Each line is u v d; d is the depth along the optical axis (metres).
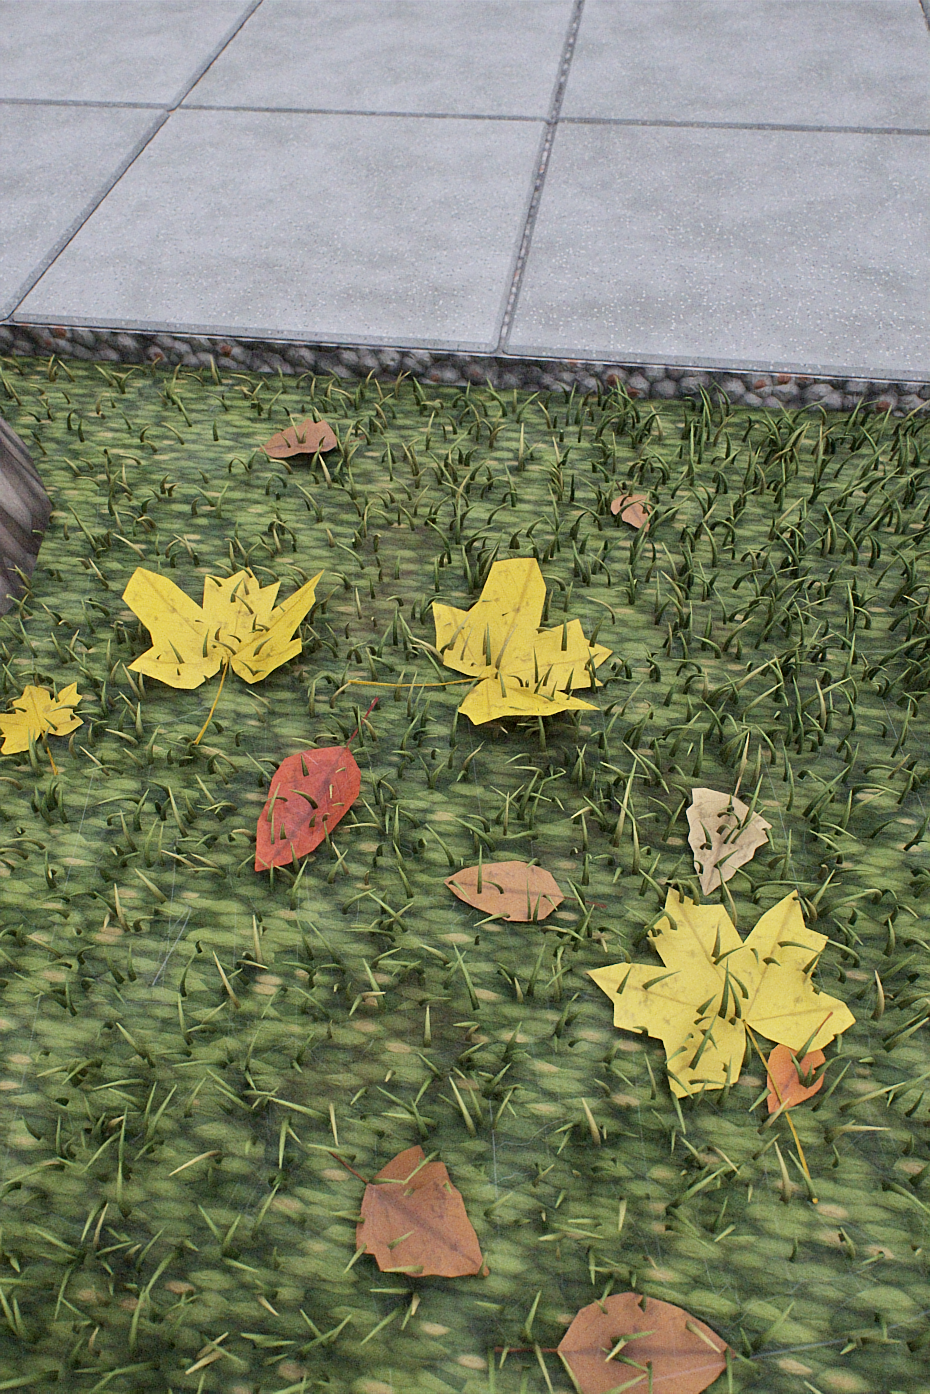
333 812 0.426
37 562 0.539
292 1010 0.378
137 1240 0.331
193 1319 0.316
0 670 0.491
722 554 0.526
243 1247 0.329
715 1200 0.333
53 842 0.428
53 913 0.407
